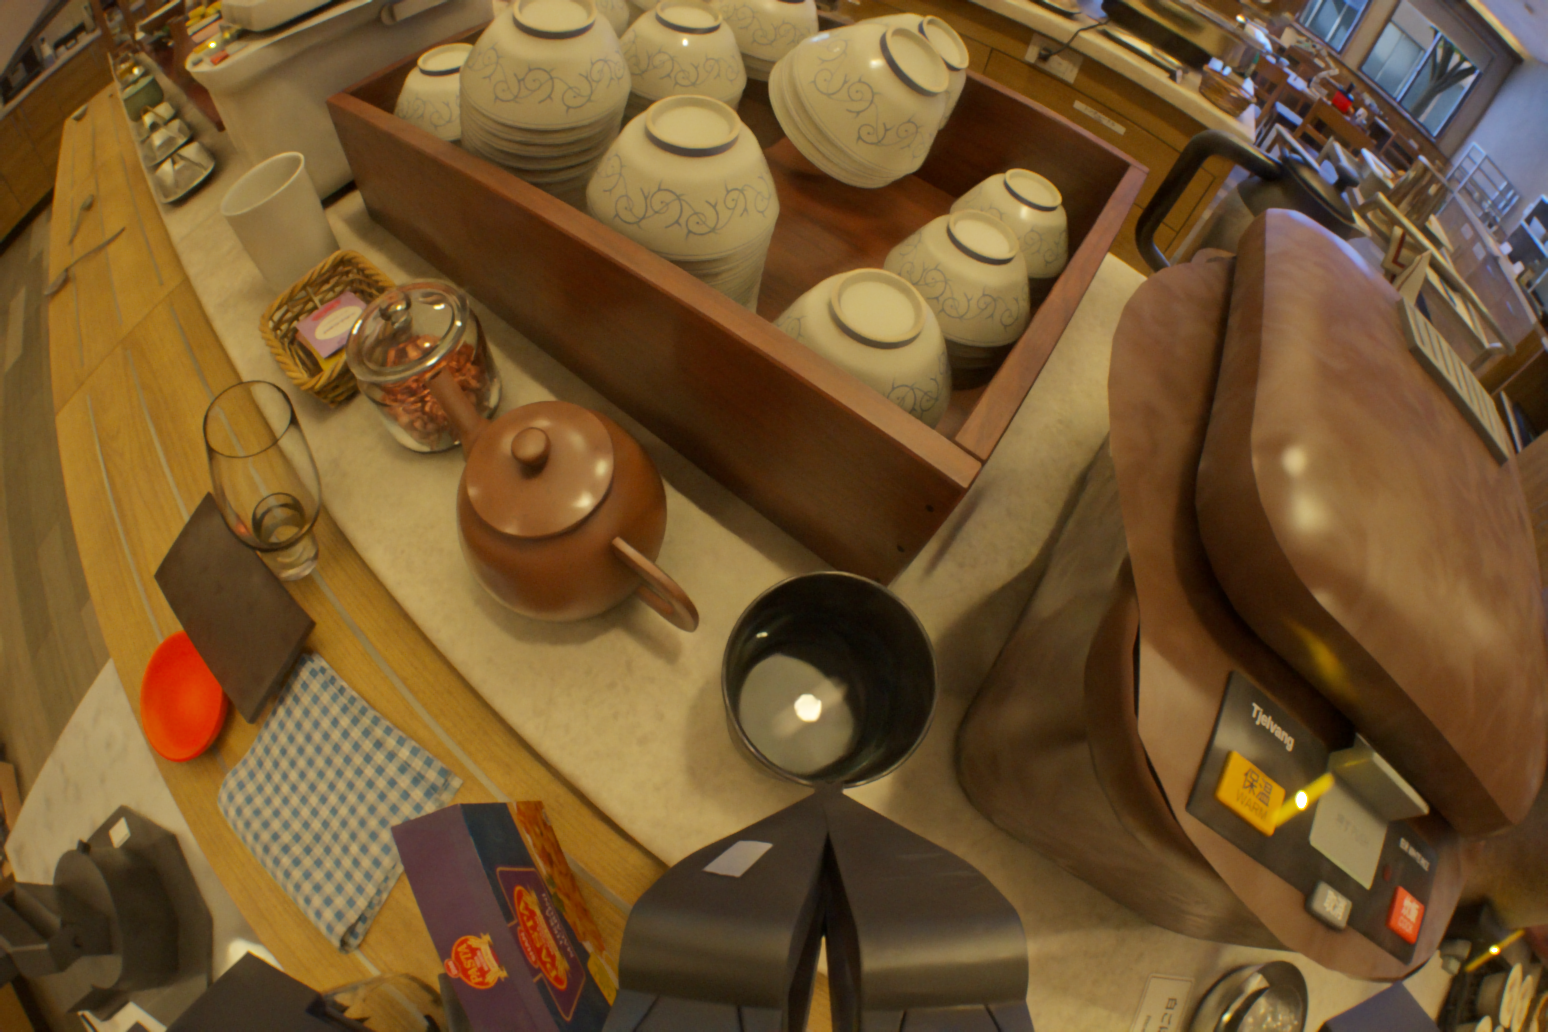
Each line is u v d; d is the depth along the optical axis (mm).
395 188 380
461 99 292
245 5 270
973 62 1111
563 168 342
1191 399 210
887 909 61
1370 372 158
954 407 419
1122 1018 245
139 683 288
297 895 244
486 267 373
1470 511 133
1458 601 116
